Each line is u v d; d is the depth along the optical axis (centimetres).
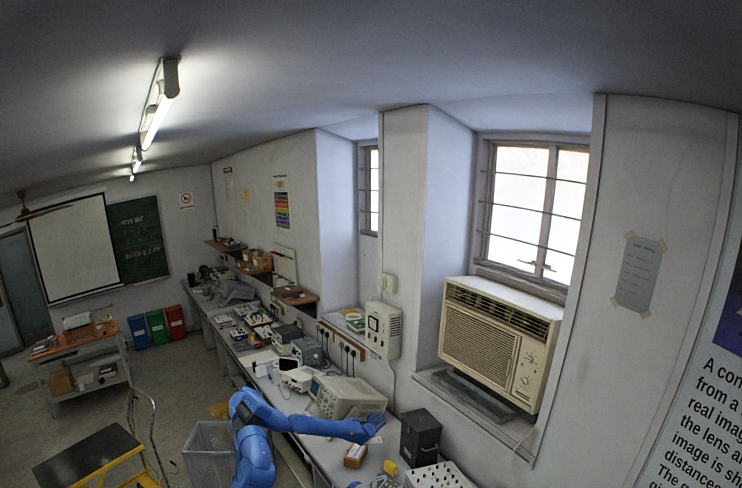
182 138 199.7
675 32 28.8
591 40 45.4
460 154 157.5
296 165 259.4
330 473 207.4
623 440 118.5
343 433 191.1
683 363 91.9
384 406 237.5
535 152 141.3
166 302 545.9
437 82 100.7
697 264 78.9
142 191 445.9
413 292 196.3
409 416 201.2
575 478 141.8
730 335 76.8
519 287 169.1
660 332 96.1
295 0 43.1
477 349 179.5
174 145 226.2
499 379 177.0
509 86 94.4
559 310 148.3
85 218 417.6
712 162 62.6
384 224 197.0
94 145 152.8
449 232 178.7
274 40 62.3
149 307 536.9
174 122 143.7
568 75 71.0
